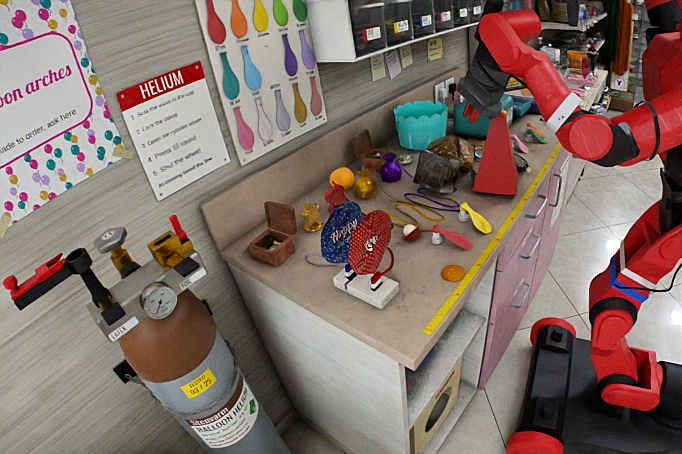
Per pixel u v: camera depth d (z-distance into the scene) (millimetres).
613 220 2186
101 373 792
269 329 1070
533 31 625
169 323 664
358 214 740
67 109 598
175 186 830
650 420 1020
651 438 972
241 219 984
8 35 476
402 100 1390
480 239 846
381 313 712
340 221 697
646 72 649
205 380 735
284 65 956
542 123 1360
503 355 1570
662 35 614
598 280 985
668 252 721
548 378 1240
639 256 786
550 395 1184
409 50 1368
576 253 2006
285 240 887
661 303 1586
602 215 2247
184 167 834
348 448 1256
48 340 674
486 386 1464
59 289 676
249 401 890
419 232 866
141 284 542
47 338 671
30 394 655
